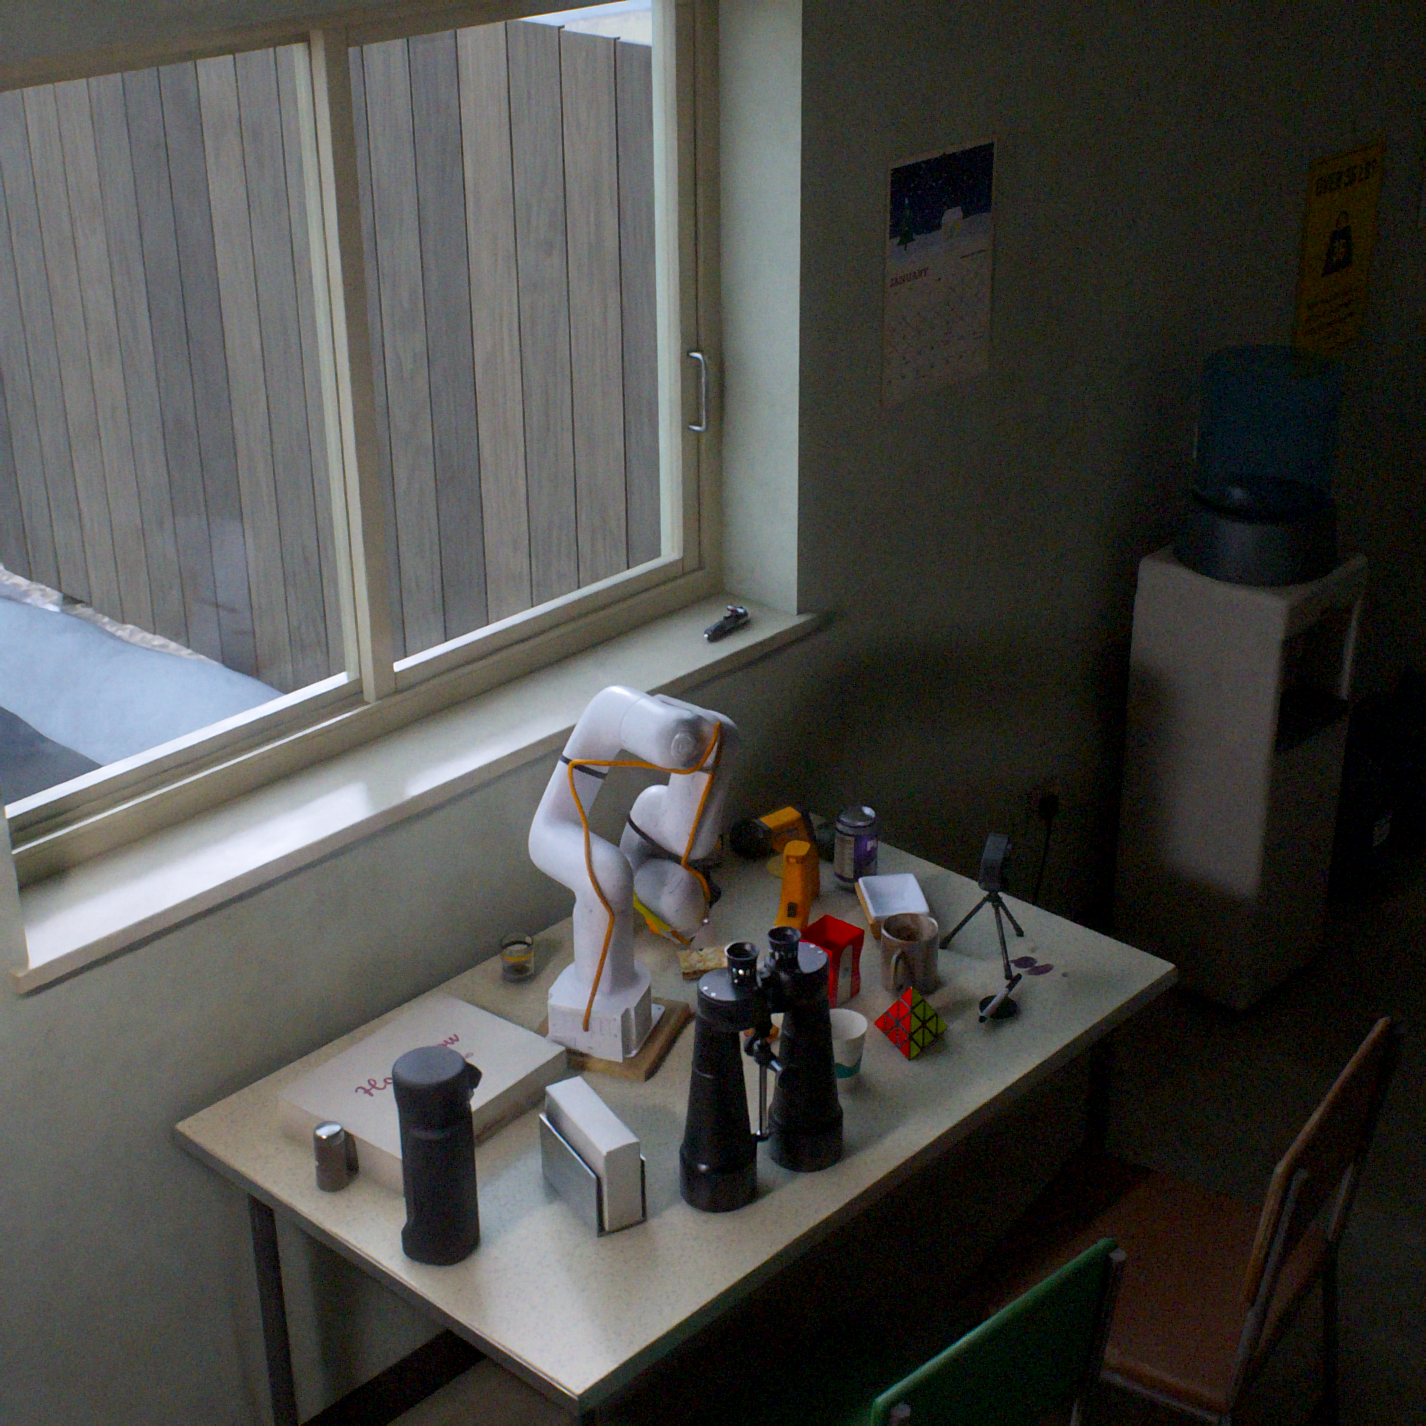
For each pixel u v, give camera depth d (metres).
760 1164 2.938
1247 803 4.365
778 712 3.769
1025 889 4.539
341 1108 2.944
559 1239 2.805
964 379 3.873
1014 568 4.167
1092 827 4.666
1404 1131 4.225
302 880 3.093
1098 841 4.702
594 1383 2.581
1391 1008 4.590
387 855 3.198
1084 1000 3.277
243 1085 3.124
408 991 3.311
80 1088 2.915
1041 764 4.443
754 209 3.502
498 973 3.344
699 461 3.705
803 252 3.476
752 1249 2.787
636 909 3.505
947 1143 3.009
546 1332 2.656
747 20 3.390
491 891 3.380
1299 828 4.485
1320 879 4.632
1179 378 4.399
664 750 3.041
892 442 3.783
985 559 4.089
